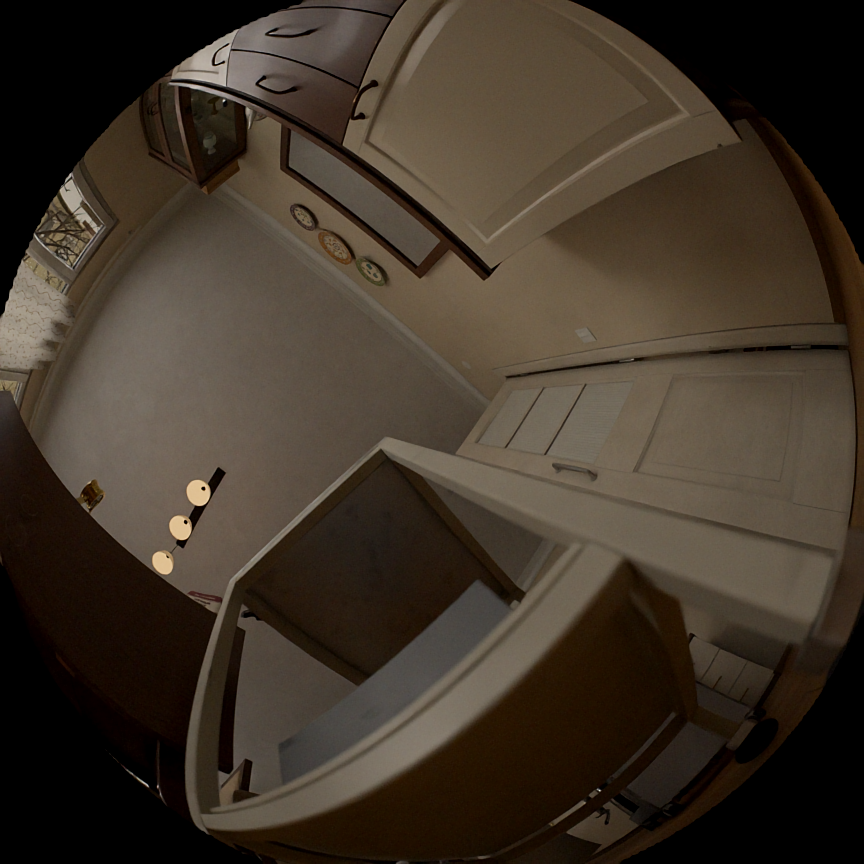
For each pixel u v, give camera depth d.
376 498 0.563
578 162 0.403
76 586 0.248
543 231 0.586
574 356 1.635
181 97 0.485
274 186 1.688
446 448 2.933
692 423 0.934
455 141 0.484
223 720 0.293
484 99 0.365
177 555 2.082
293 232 2.192
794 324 0.599
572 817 0.208
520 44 0.223
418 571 0.602
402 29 0.241
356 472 0.524
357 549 0.555
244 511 2.309
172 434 2.047
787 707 0.148
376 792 0.084
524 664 0.109
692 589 0.093
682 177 0.554
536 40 0.203
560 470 1.339
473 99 0.373
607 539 0.132
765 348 1.904
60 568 0.233
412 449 0.416
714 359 0.972
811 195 0.153
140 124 0.621
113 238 1.357
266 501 2.375
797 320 0.580
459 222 0.699
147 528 1.969
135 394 1.887
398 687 0.204
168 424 2.028
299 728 2.501
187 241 1.919
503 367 2.252
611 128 0.305
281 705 2.433
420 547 0.601
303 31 0.232
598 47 0.167
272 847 0.070
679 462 0.901
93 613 0.247
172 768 0.167
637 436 1.110
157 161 1.174
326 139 0.610
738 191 0.449
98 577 0.313
